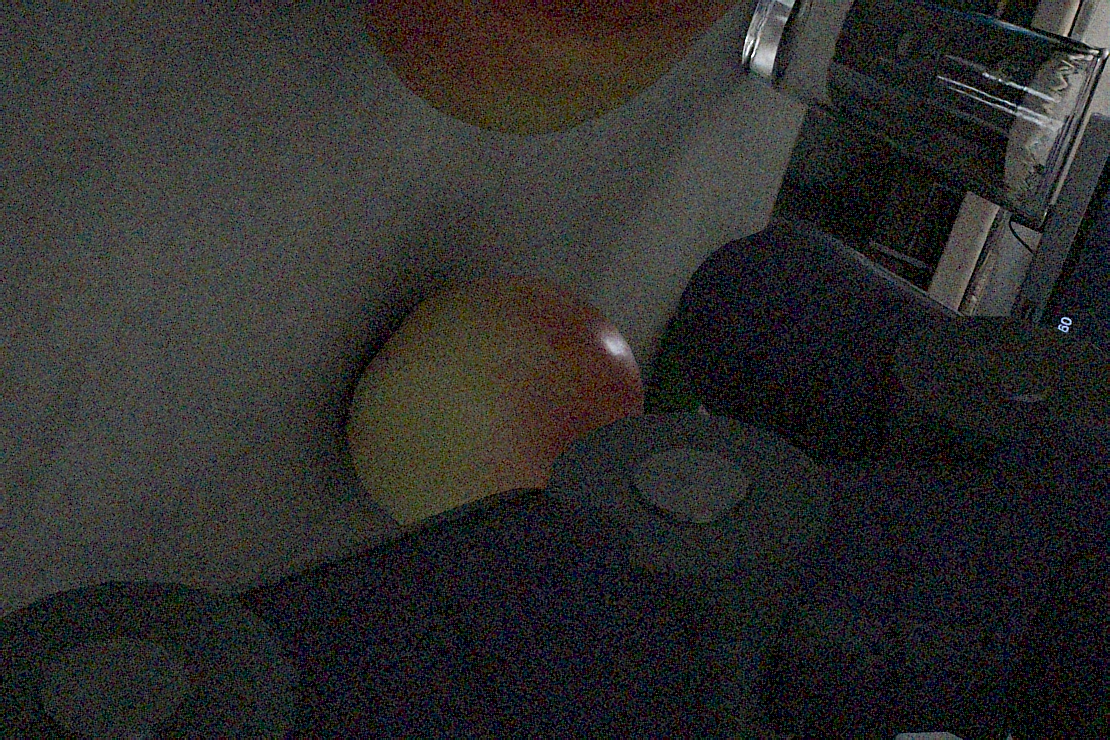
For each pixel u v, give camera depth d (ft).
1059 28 7.459
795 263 0.462
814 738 11.180
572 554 0.339
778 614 0.351
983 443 0.389
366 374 1.476
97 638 0.309
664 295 2.680
